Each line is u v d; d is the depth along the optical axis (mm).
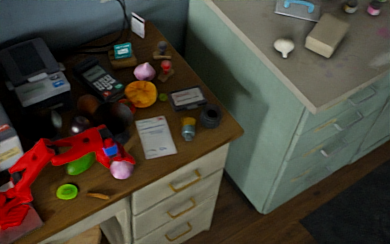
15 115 1527
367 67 1601
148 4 1795
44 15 1562
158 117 1564
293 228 2220
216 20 1768
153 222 1712
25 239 1302
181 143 1517
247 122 1893
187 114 1583
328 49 1582
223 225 2201
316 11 1730
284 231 2208
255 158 1961
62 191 1386
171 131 1540
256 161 1965
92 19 1692
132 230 1755
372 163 2459
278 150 1787
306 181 2110
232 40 1735
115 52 1627
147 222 1681
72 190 1391
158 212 1674
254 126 1860
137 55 1712
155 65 1692
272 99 1680
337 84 1547
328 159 2060
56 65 1479
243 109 1876
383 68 1605
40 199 1371
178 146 1510
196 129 1552
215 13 1753
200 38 1924
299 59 1596
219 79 1935
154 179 1447
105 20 1730
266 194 2012
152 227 1740
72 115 1544
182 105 1579
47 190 1389
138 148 1494
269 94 1682
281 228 2216
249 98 1805
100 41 1737
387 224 2265
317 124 1669
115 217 1752
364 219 2271
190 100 1593
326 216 2264
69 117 1539
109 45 1729
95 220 1447
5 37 1536
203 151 1507
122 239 1821
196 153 1500
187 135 1499
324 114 1638
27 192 1271
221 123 1573
